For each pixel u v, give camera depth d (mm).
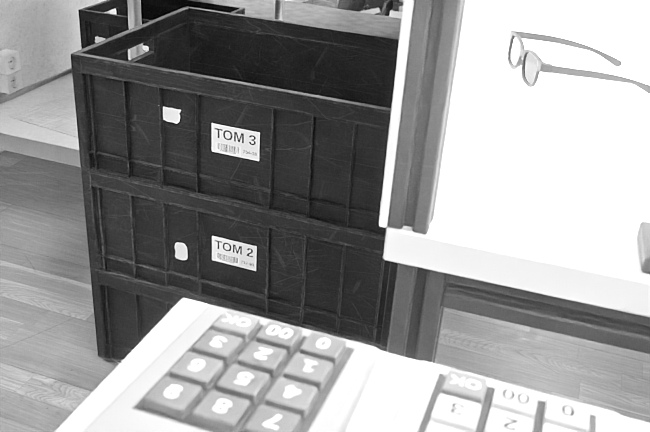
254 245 1332
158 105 1278
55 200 2179
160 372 415
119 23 2235
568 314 574
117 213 1409
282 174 1251
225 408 380
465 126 763
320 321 1352
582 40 1088
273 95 1187
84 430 367
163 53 1549
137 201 1381
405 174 546
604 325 564
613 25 1179
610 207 621
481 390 415
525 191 639
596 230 585
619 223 598
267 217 1287
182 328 485
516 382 1594
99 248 1461
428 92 522
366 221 1234
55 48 2601
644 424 432
